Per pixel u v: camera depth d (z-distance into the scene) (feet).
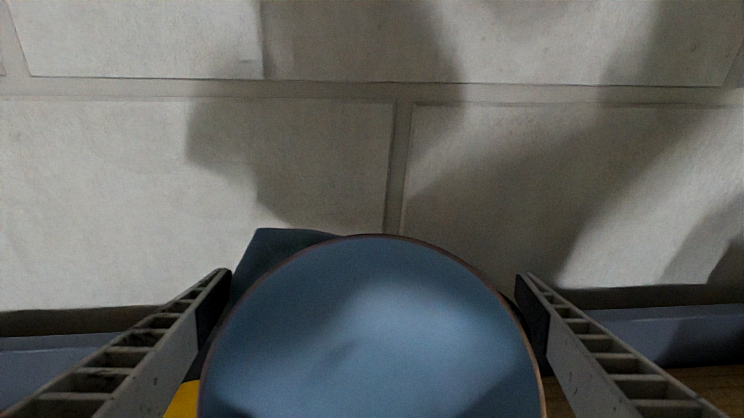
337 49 1.050
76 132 1.082
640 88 1.195
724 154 1.321
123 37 0.988
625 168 1.308
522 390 0.555
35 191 1.147
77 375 0.366
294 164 1.187
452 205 1.308
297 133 1.144
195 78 1.049
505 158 1.247
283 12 0.997
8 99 1.029
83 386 0.368
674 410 0.340
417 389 0.609
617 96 1.199
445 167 1.241
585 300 1.572
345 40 1.042
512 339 0.563
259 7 0.987
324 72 1.074
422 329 0.633
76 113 1.059
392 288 0.637
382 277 0.633
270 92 1.093
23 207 1.165
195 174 1.171
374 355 0.623
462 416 0.593
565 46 1.106
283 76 1.068
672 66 1.163
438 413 0.598
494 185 1.288
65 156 1.109
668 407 0.339
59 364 1.221
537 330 0.508
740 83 1.216
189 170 1.163
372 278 0.633
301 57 1.051
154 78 1.041
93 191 1.164
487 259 1.427
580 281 1.522
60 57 0.994
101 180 1.151
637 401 0.343
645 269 1.527
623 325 1.396
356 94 1.119
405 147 1.207
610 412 0.357
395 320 0.637
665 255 1.503
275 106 1.102
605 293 1.565
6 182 1.126
